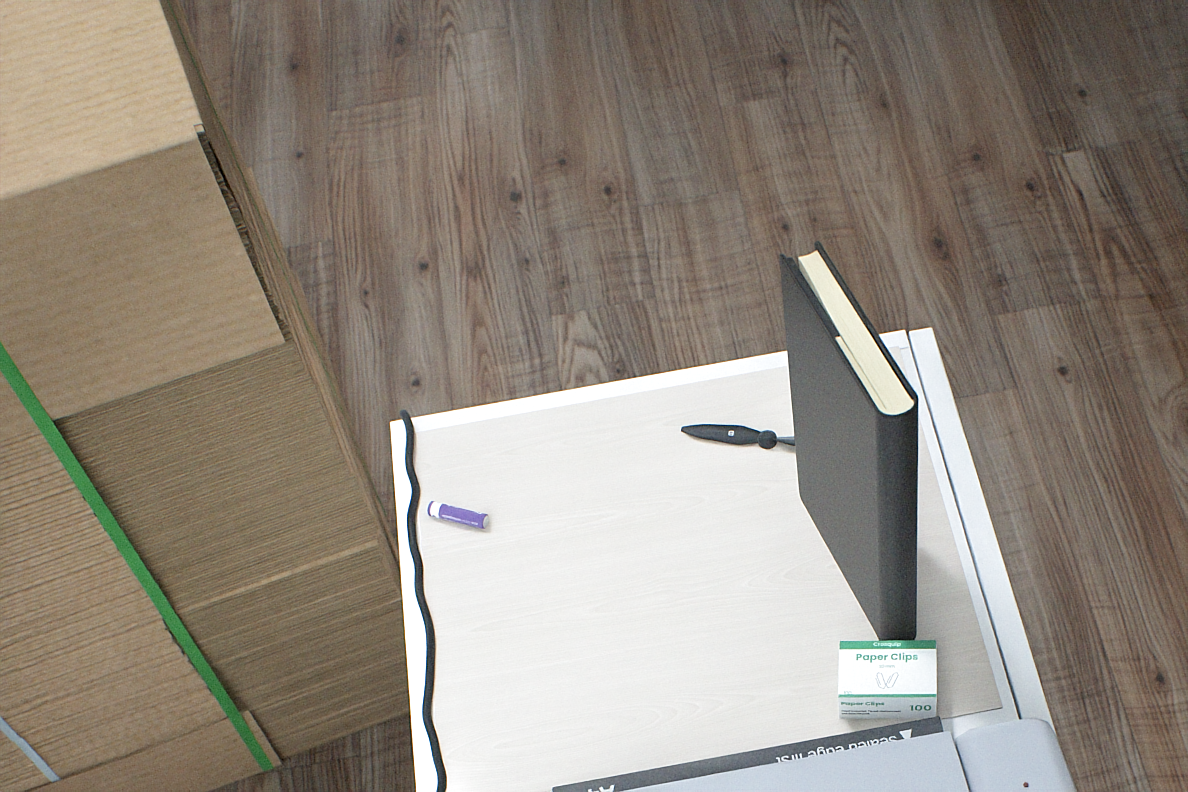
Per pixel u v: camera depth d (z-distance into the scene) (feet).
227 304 4.779
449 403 7.523
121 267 4.555
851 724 3.415
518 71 8.655
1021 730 3.149
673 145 8.280
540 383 7.543
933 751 3.134
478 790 3.402
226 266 4.675
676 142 8.289
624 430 3.860
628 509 3.742
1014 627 3.514
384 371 7.652
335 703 6.463
